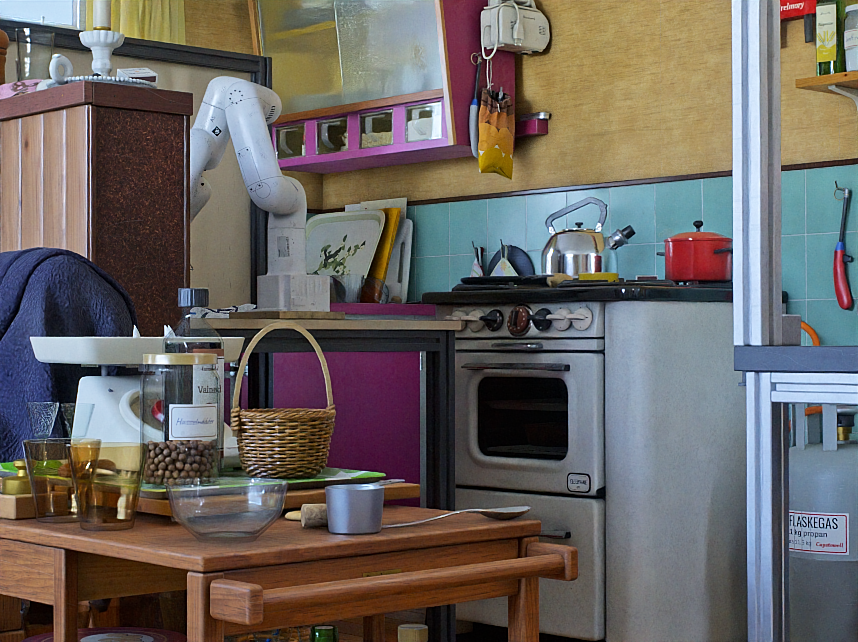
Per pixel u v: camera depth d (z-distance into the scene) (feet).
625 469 11.839
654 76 14.076
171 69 13.485
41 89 8.897
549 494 12.326
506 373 12.508
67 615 5.622
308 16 15.887
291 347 11.288
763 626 6.267
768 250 6.322
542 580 12.263
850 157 12.655
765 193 6.271
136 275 8.528
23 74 12.574
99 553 5.413
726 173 13.458
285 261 11.508
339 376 15.013
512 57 15.066
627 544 11.824
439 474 12.212
